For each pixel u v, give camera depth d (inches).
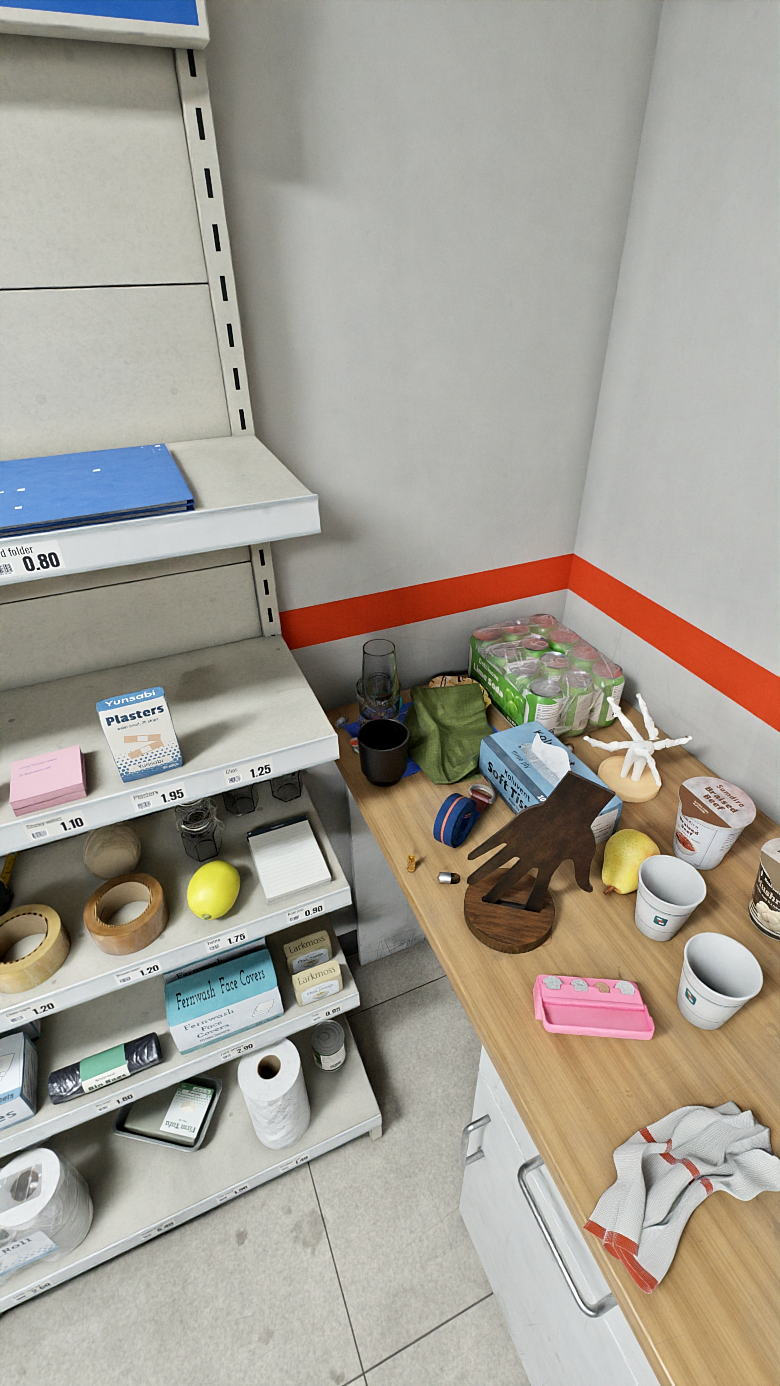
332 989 46.55
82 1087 40.77
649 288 38.25
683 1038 28.26
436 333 37.57
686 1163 23.73
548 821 28.97
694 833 34.32
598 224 37.96
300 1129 49.56
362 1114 51.65
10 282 27.23
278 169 30.51
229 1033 44.30
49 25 22.55
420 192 33.39
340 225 32.74
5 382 28.99
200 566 37.21
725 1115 24.71
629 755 39.99
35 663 36.38
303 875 39.96
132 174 26.95
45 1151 43.07
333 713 48.11
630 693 48.70
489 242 36.06
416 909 34.31
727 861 36.29
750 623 37.26
